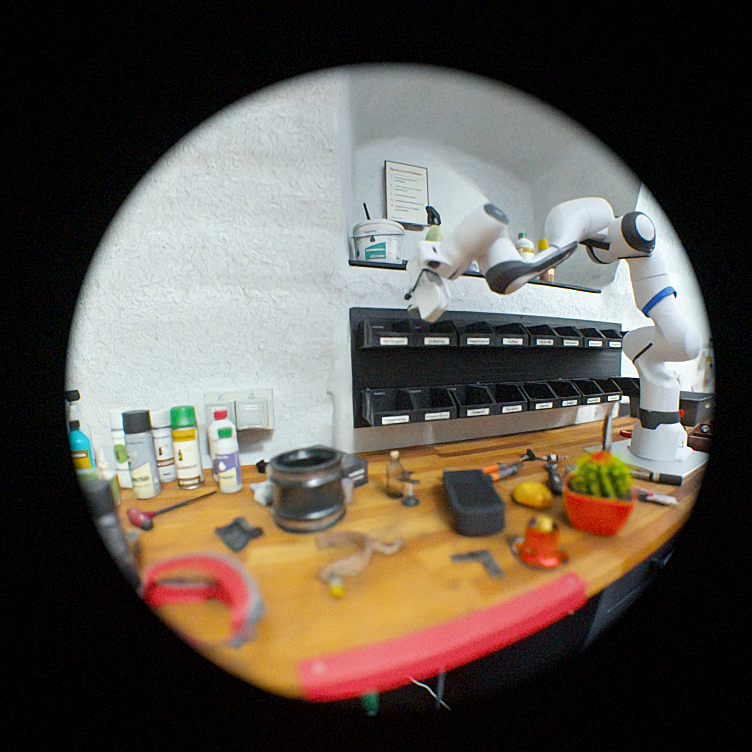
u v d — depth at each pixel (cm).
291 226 75.2
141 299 69.4
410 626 29.5
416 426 100.9
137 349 74.2
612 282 119.9
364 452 94.4
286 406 92.9
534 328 102.9
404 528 50.1
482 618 29.7
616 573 35.8
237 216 69.7
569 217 63.2
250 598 26.9
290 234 75.6
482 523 45.3
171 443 70.4
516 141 129.6
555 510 53.1
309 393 94.8
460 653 27.0
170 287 71.0
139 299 69.2
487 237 58.4
